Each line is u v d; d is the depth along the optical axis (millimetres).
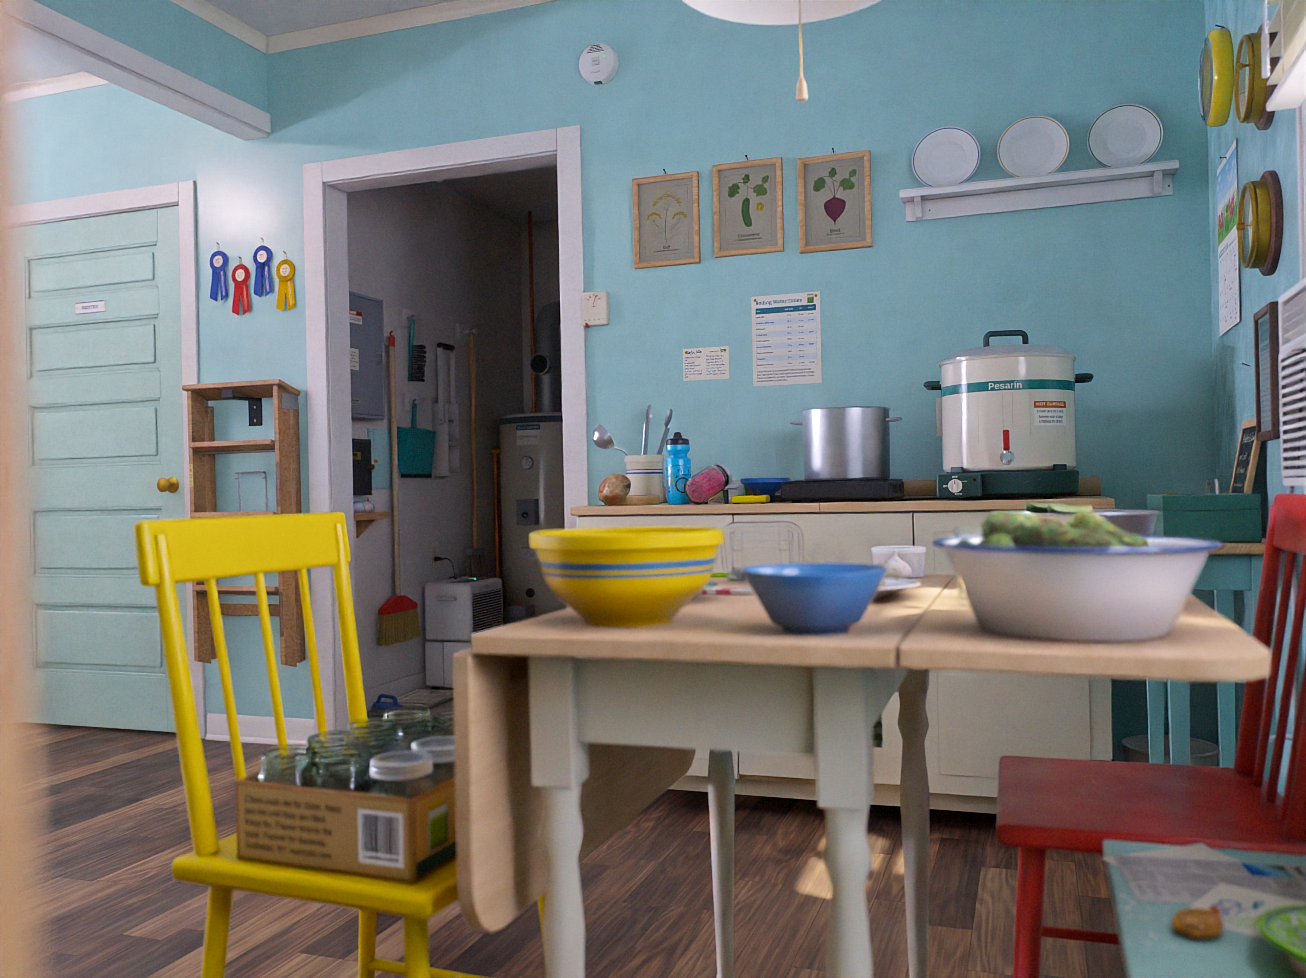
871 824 2907
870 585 1127
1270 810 1488
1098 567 1020
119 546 4275
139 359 4238
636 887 2483
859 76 3300
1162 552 1006
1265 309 2182
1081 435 3095
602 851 2735
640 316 3538
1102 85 3073
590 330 3597
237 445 3896
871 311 3290
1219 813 1480
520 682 1325
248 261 4055
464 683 1208
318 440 3935
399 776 1299
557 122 3634
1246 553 2061
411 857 1275
